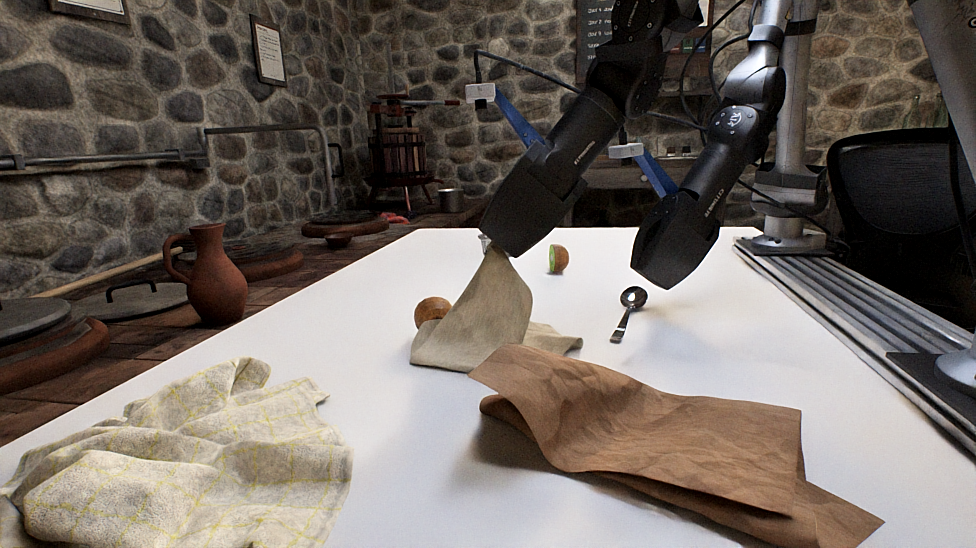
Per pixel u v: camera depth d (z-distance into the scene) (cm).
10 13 145.7
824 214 329.6
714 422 41.9
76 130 164.8
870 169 156.5
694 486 34.2
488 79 348.6
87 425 49.6
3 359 93.2
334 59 325.4
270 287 154.7
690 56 89.1
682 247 71.3
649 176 74.4
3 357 93.4
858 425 44.3
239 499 37.5
